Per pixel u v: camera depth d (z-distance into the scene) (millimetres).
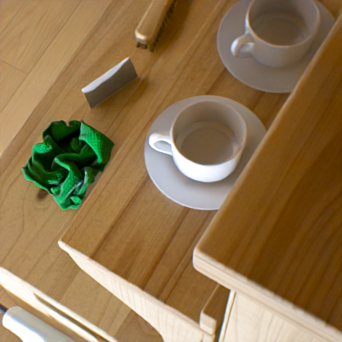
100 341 1549
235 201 570
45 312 1682
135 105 1452
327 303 535
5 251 1385
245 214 565
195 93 1003
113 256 940
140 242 942
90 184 1408
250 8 957
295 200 564
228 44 1005
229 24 1014
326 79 594
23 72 2548
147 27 1450
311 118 585
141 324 1307
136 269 931
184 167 922
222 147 952
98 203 967
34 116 1472
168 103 1003
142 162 979
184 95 1004
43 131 1424
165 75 1466
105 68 1488
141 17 1518
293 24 999
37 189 1419
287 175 571
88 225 959
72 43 2562
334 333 530
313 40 954
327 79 594
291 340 709
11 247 1386
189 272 921
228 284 574
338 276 541
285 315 556
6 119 2495
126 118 1445
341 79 593
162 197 959
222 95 996
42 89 2517
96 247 947
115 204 964
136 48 1495
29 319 1431
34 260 1372
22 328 1427
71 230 959
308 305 536
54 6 2623
